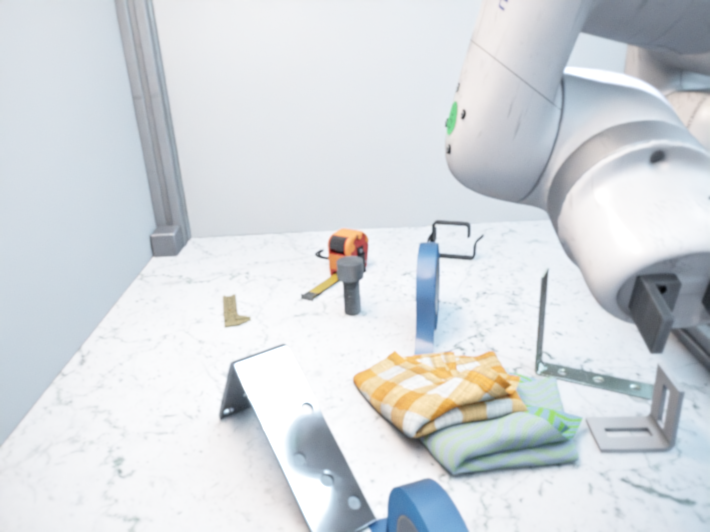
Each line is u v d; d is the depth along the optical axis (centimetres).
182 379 60.5
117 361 64.4
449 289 76.3
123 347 67.0
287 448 43.5
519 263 82.6
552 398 53.0
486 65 29.6
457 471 45.7
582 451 48.0
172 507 44.8
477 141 30.9
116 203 79.3
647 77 51.5
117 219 79.4
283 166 94.6
